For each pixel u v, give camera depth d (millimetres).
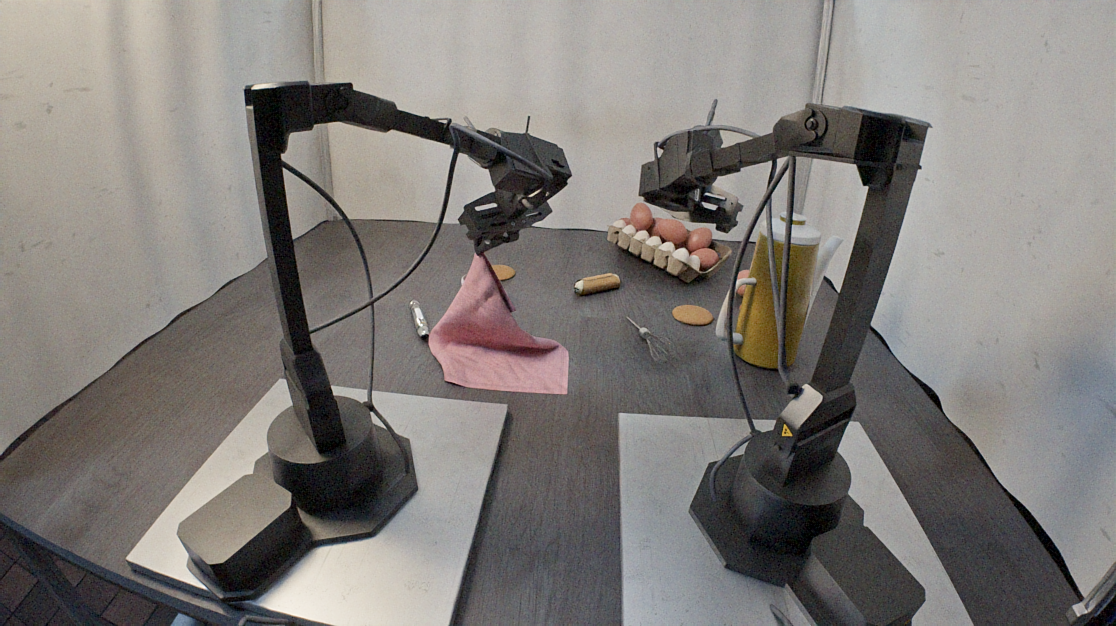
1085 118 465
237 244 1125
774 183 433
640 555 503
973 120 697
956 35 727
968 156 718
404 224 1551
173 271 926
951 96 759
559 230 1547
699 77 1359
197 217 973
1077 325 484
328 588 436
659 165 639
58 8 527
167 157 861
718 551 497
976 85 680
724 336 867
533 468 640
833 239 851
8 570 947
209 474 548
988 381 661
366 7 1318
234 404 704
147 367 764
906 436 702
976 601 427
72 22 565
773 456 493
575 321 1015
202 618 435
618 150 1454
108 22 640
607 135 1443
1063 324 509
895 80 941
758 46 1300
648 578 476
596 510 580
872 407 773
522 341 852
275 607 406
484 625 435
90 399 661
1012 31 584
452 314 847
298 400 501
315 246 1350
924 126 358
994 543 497
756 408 772
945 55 772
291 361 469
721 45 1314
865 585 399
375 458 549
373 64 1392
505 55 1356
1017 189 609
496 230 683
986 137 674
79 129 636
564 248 1401
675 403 780
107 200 725
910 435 704
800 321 838
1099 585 355
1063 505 477
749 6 1253
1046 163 544
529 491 603
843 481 491
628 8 1284
